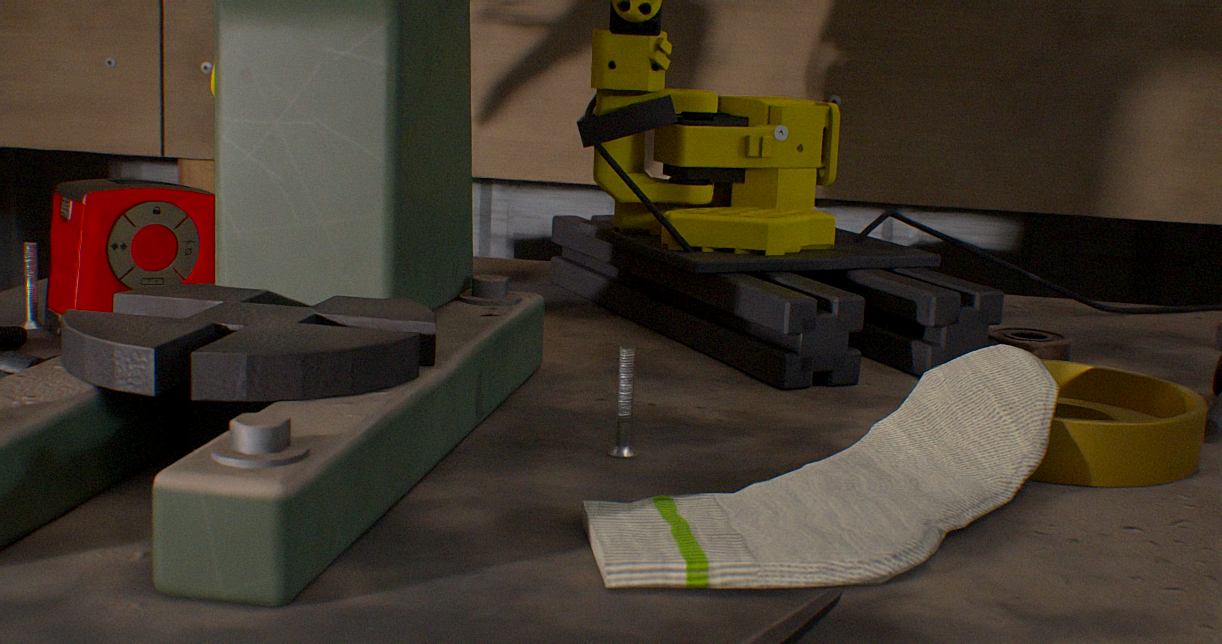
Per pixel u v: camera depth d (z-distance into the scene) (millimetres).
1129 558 483
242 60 568
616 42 751
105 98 1030
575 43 970
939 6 929
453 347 573
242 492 406
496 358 611
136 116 1028
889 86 942
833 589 426
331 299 569
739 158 777
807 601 418
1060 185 935
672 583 434
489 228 1219
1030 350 741
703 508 486
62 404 473
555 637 402
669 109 761
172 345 491
